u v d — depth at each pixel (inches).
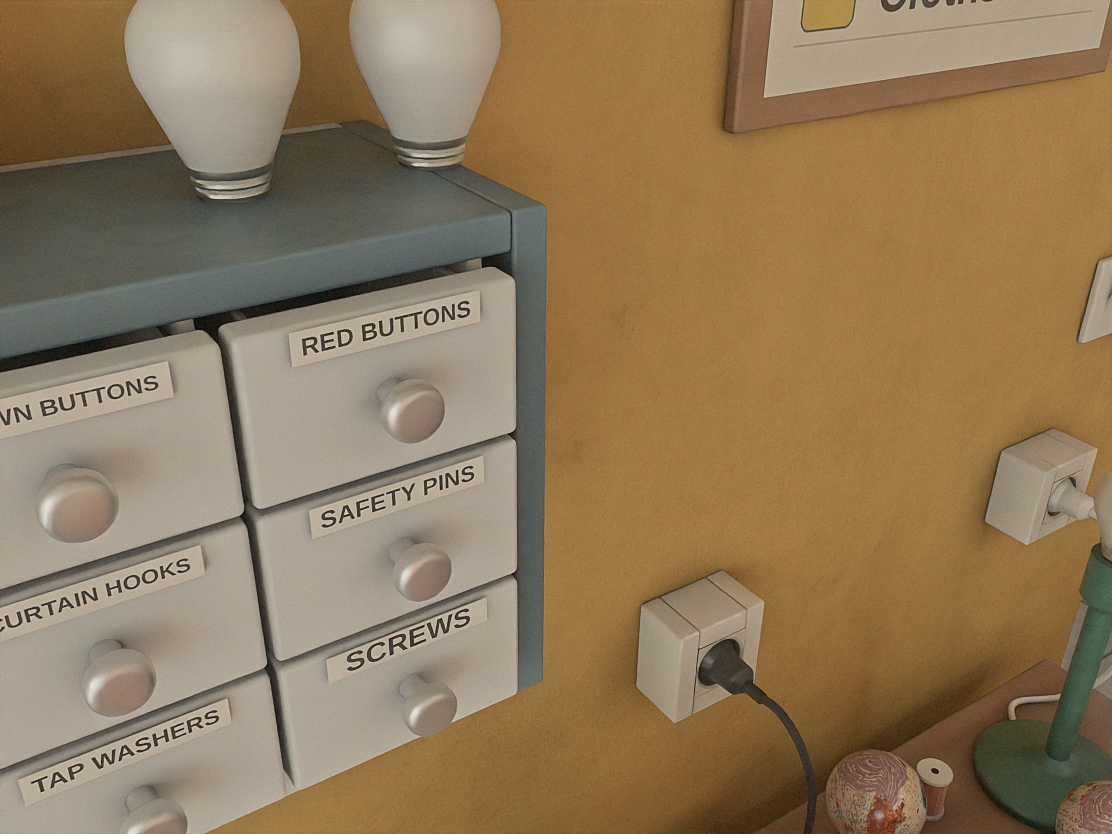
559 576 28.95
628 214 25.18
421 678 17.33
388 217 15.37
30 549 12.90
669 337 27.59
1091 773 38.20
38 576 13.12
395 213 15.54
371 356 14.47
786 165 27.42
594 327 26.02
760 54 24.77
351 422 14.72
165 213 15.42
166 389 12.94
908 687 43.18
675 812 37.16
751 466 31.66
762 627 35.49
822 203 28.75
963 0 27.81
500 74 21.83
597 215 24.69
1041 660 49.61
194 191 16.36
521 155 22.89
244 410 13.77
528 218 15.89
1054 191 34.63
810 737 40.35
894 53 27.18
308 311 14.12
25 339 12.62
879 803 33.37
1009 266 34.94
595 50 22.86
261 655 15.49
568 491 27.82
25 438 12.33
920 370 34.52
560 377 26.07
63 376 12.39
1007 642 46.71
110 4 17.40
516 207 15.85
